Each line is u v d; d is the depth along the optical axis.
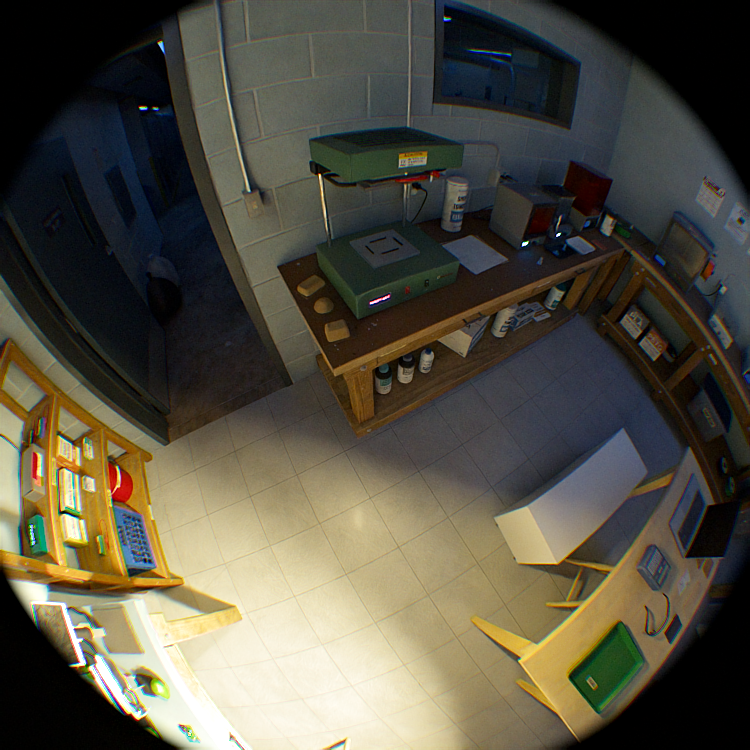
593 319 2.188
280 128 0.722
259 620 1.105
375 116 0.822
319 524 1.412
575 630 0.498
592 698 0.290
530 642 0.594
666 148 0.855
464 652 0.997
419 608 1.161
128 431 1.354
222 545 1.324
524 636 1.000
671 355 1.644
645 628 0.383
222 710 0.674
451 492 1.490
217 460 1.596
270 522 1.411
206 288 2.484
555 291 1.826
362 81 0.674
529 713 0.635
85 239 1.004
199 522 1.384
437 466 1.573
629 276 1.983
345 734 0.674
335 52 0.533
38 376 0.684
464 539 1.348
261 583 1.225
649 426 1.601
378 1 0.347
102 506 0.912
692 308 1.107
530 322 1.883
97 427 1.115
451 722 0.704
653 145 0.959
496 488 1.486
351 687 0.899
